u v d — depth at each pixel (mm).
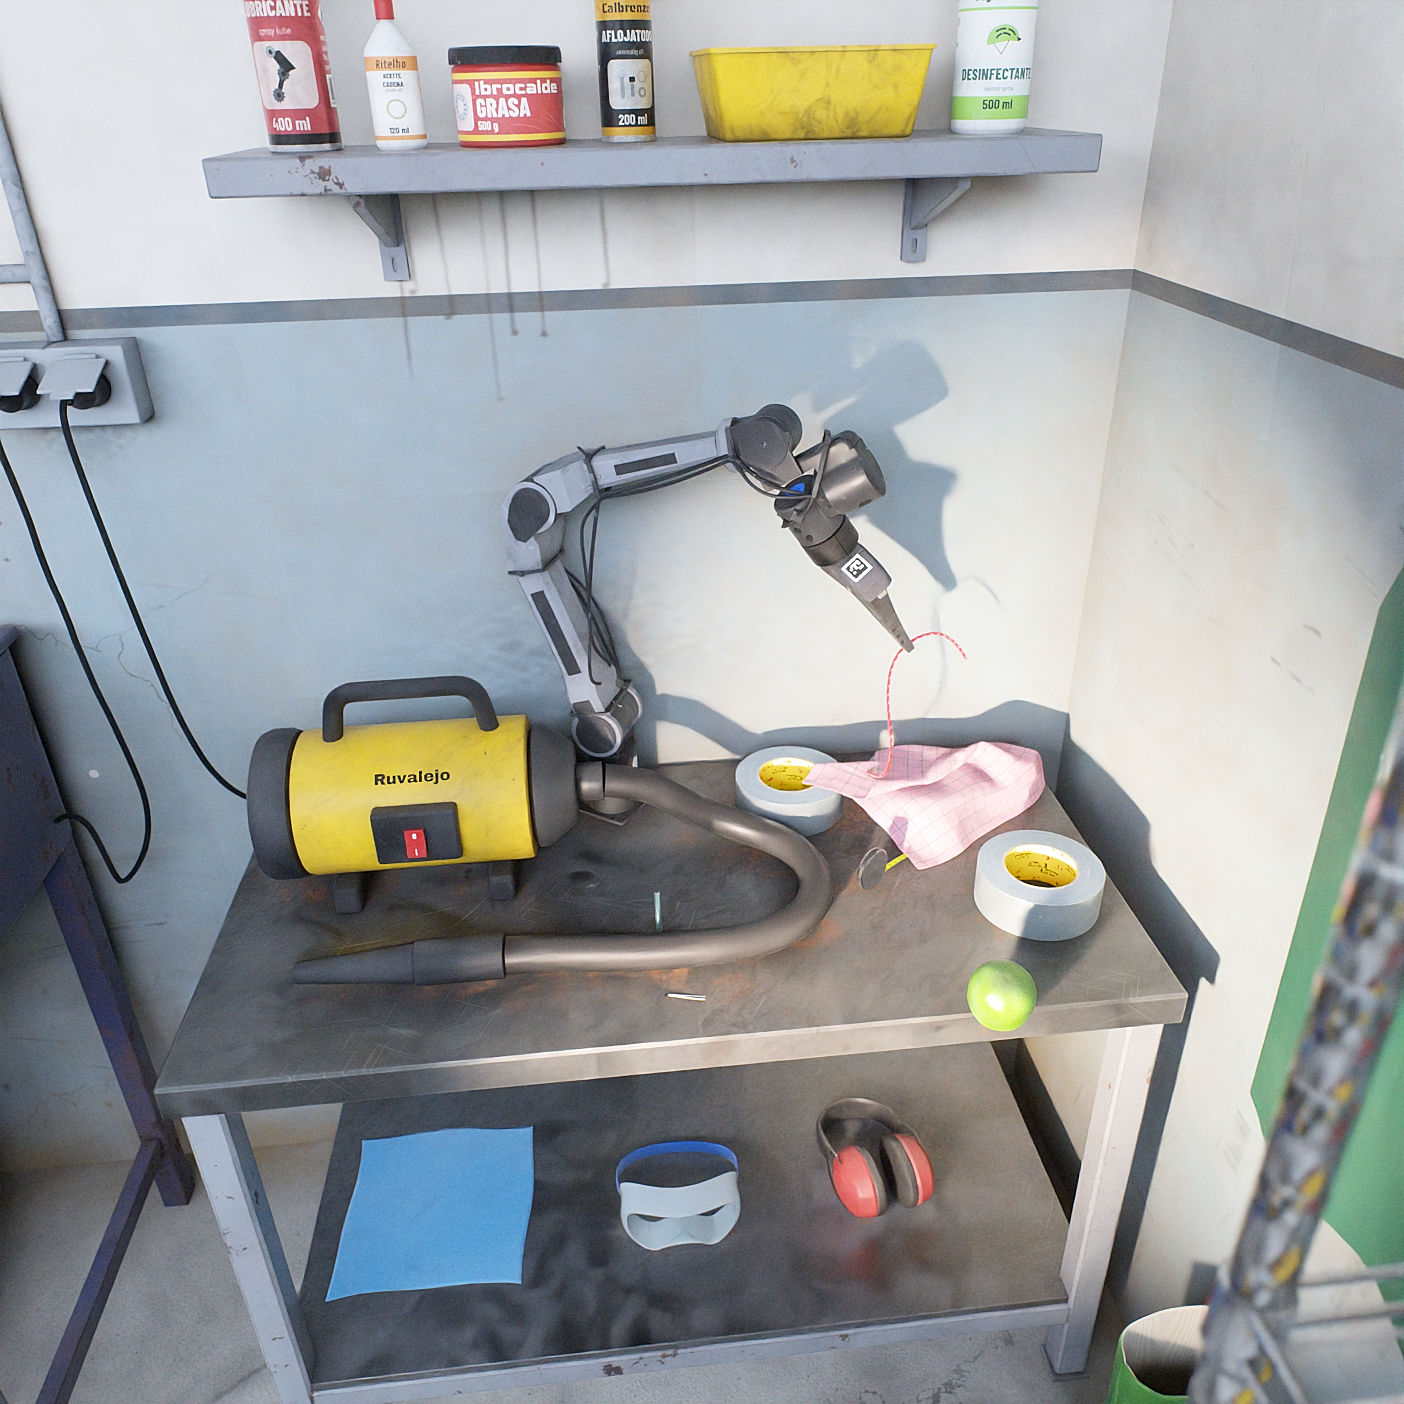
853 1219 1476
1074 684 1534
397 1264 1432
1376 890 358
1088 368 1338
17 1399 1452
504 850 1243
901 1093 1657
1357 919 367
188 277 1190
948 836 1336
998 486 1396
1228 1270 466
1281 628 1051
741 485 1361
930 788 1374
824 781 1390
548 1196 1516
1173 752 1272
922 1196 1450
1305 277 981
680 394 1302
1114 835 1440
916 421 1346
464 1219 1487
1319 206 956
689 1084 1680
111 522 1302
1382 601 911
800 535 1187
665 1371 1467
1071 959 1175
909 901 1263
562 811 1248
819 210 1224
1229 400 1112
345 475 1305
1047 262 1275
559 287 1233
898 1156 1466
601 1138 1598
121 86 1103
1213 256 1123
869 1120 1616
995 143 1025
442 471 1315
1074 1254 1350
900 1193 1468
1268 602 1069
